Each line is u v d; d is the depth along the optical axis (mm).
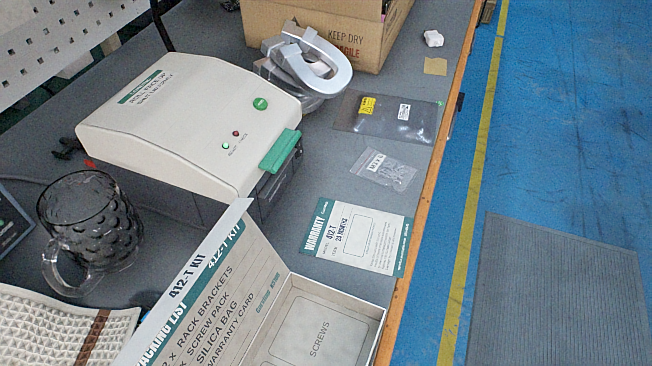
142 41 936
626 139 2024
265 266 476
